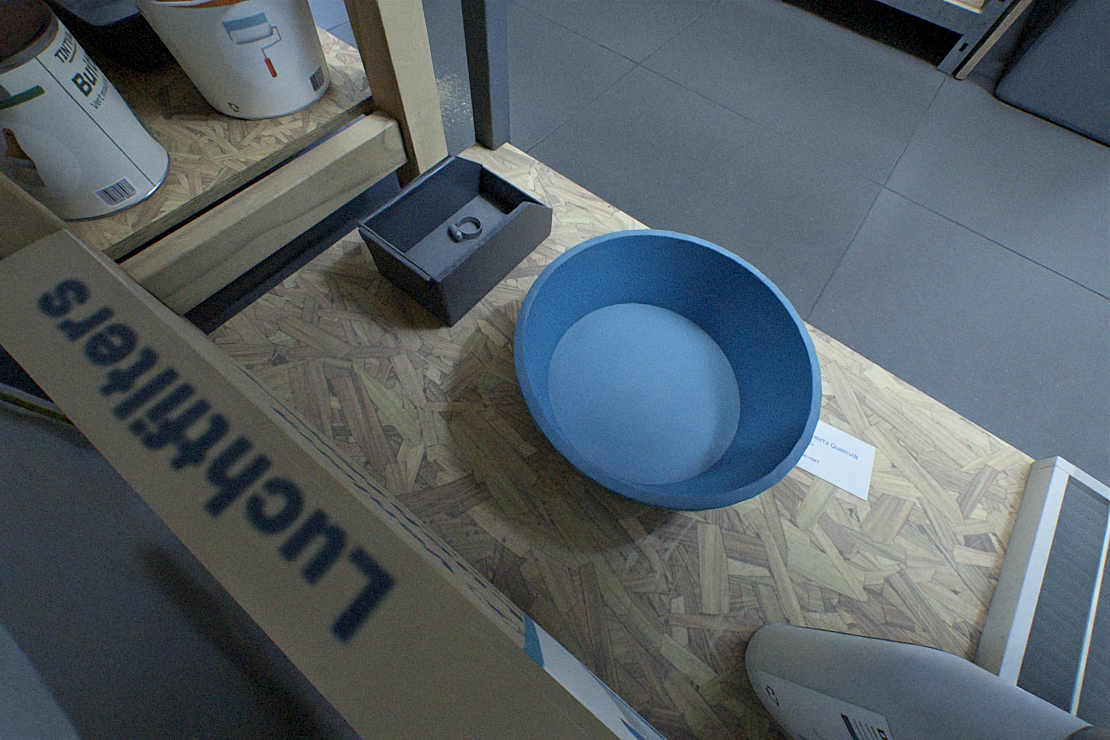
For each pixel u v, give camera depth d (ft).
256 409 0.580
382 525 0.526
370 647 0.467
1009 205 2.899
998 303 2.502
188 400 0.576
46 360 0.588
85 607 0.726
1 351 0.894
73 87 1.407
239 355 1.333
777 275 2.485
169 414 0.566
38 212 1.226
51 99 1.364
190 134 1.891
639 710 1.002
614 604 1.096
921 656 0.662
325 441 0.927
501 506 1.185
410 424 1.271
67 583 0.740
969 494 1.290
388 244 1.257
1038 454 2.086
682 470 1.251
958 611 1.143
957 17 3.352
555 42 3.417
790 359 1.213
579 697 0.464
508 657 0.474
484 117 1.723
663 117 3.077
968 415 2.156
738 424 1.324
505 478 1.219
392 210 1.369
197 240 1.678
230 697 0.805
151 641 0.773
